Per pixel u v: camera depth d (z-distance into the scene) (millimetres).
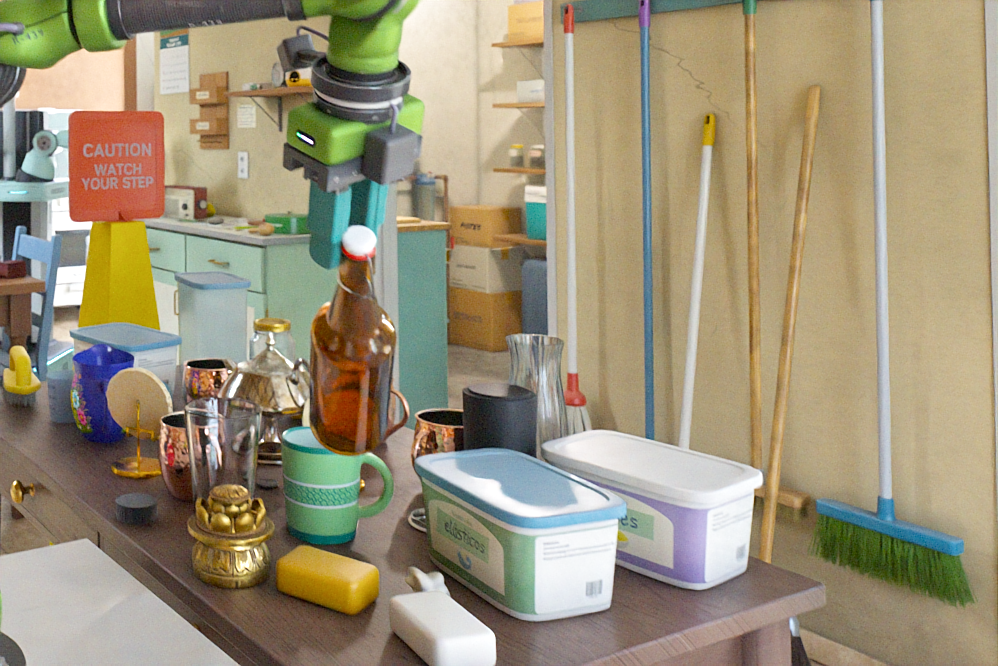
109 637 929
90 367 1492
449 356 5556
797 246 2287
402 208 5850
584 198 2915
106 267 2259
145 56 7536
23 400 1748
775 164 2429
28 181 4399
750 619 967
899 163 2191
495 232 5686
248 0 705
